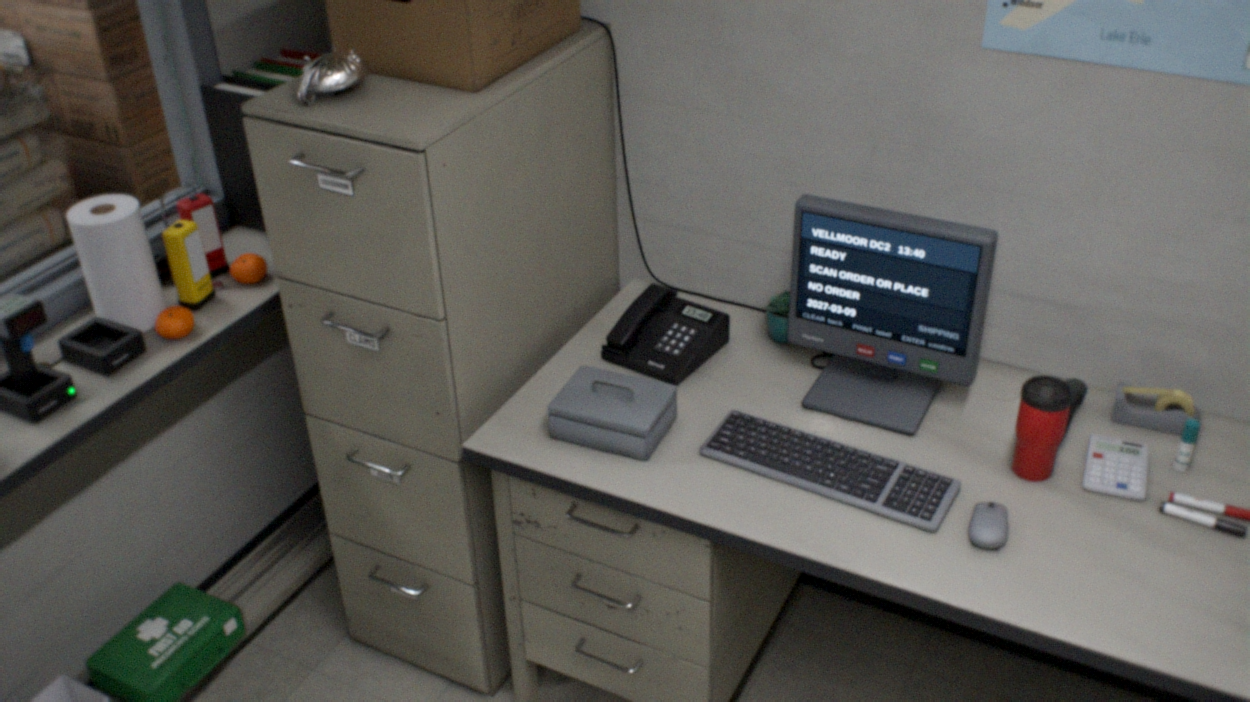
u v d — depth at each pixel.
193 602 2.655
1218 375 2.225
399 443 2.381
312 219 2.171
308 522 2.990
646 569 2.211
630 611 2.291
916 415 2.247
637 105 2.521
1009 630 1.837
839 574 1.943
